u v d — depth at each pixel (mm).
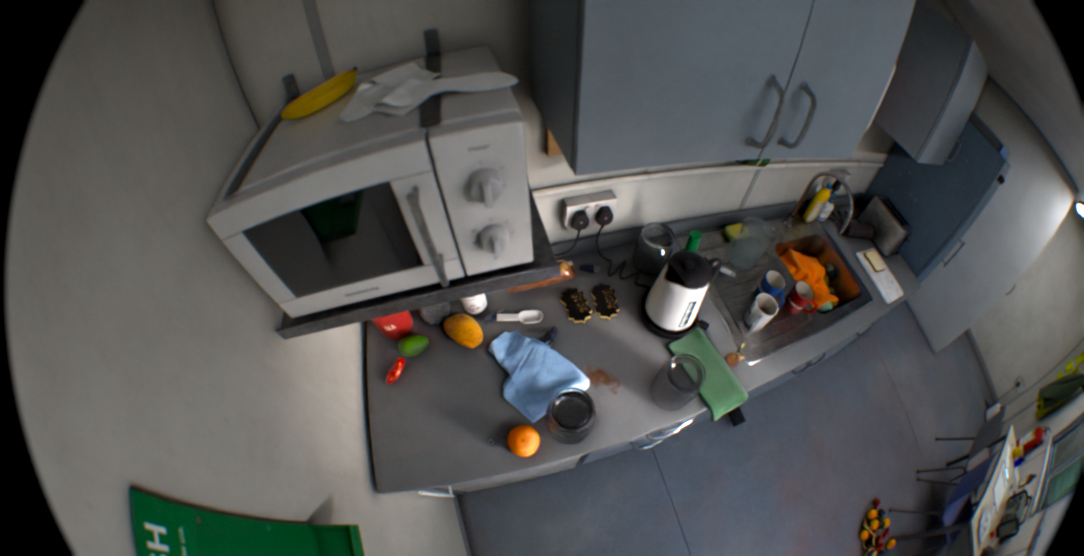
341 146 346
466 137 358
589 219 988
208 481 234
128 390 147
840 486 1366
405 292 551
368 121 379
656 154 518
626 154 504
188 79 246
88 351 92
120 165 143
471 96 403
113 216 143
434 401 850
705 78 415
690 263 815
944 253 1067
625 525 1384
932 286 1792
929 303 1842
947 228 892
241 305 424
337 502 536
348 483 612
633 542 1332
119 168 142
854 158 1125
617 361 927
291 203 337
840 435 1552
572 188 901
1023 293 1025
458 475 743
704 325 945
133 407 148
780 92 418
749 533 1302
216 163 365
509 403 856
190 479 203
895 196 1183
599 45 351
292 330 494
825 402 1688
